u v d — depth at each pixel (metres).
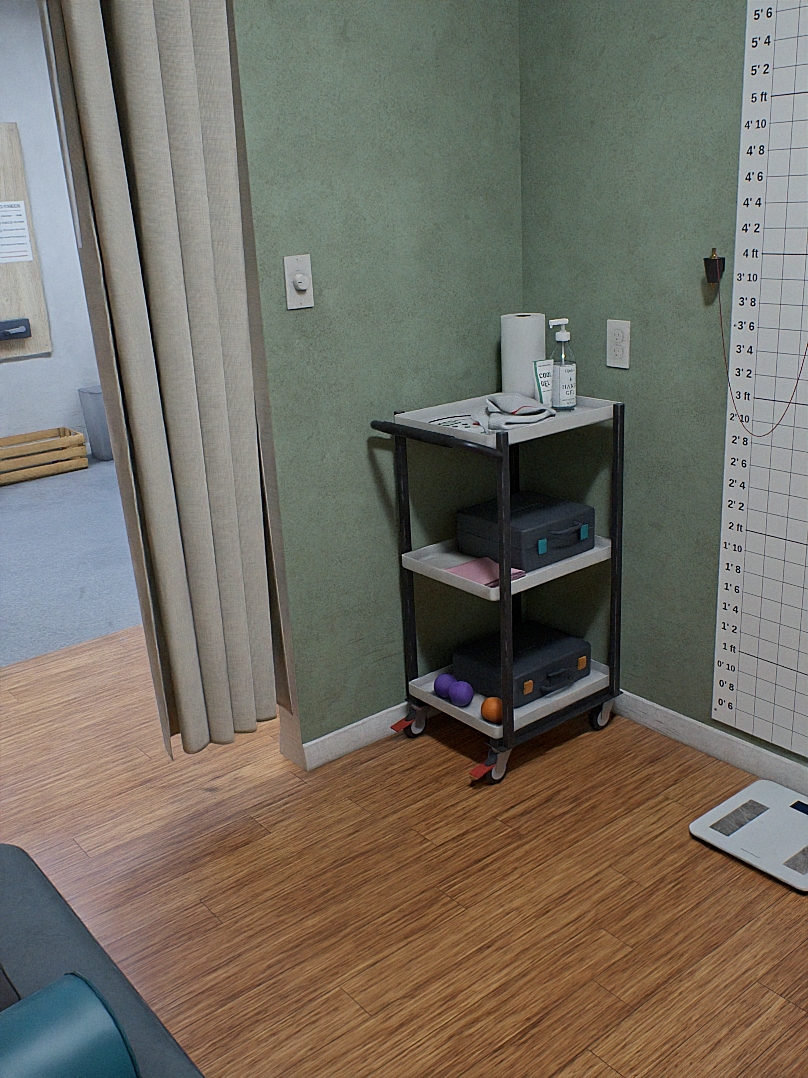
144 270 2.142
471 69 2.473
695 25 2.167
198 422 2.178
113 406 2.138
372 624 2.664
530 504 2.676
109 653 3.370
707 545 2.463
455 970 1.928
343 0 2.220
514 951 1.968
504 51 2.524
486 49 2.488
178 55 1.987
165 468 2.183
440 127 2.454
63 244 5.742
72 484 5.451
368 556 2.606
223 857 2.295
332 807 2.460
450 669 2.805
